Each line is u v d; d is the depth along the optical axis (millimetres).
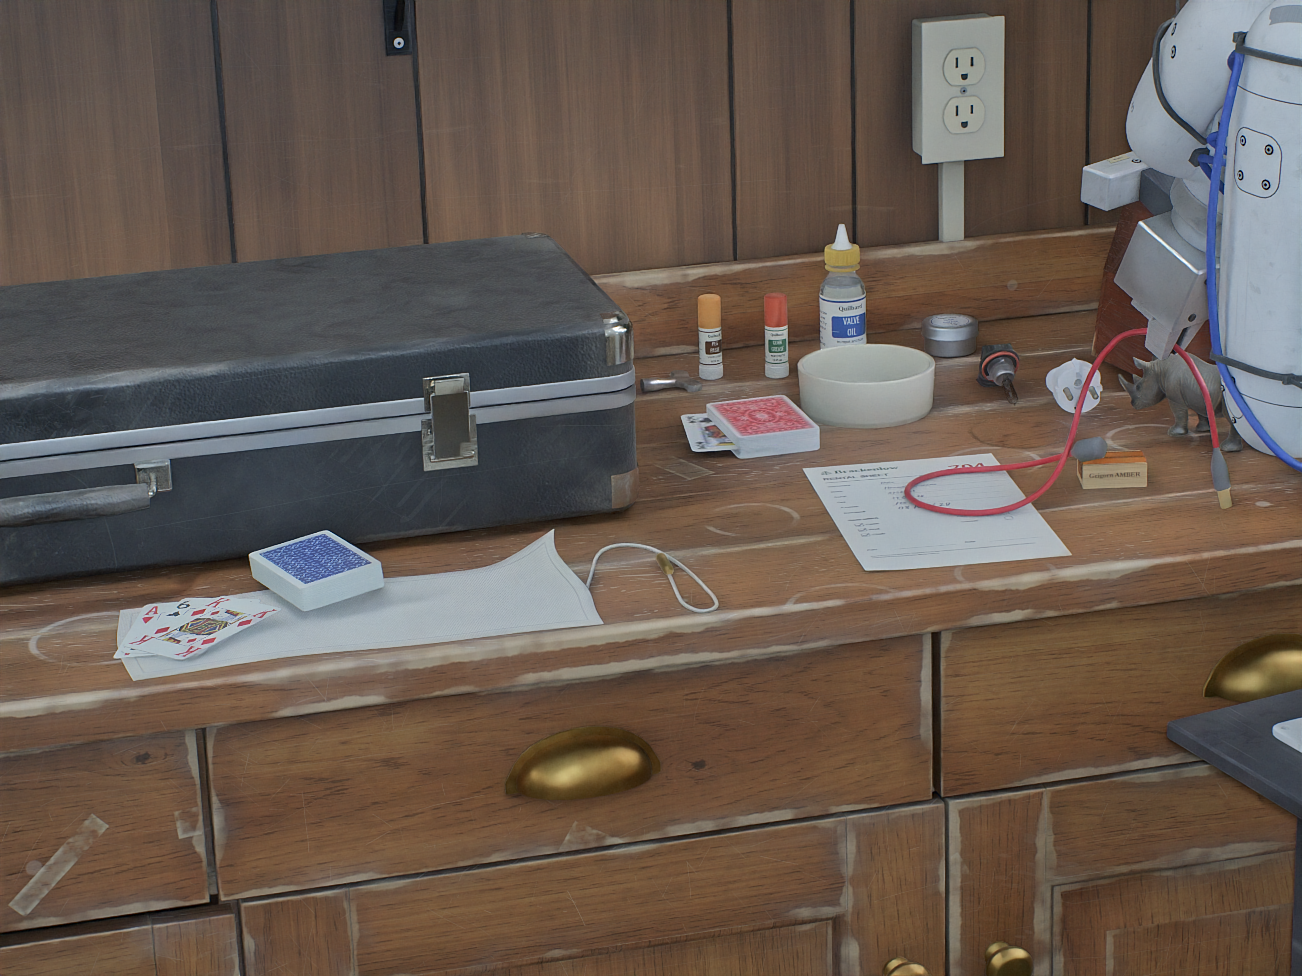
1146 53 2586
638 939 2089
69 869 1970
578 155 2490
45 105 2372
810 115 2529
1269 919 2213
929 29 2493
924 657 2077
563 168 2490
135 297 2220
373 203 2460
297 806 1996
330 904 2023
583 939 2078
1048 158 2593
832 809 2095
